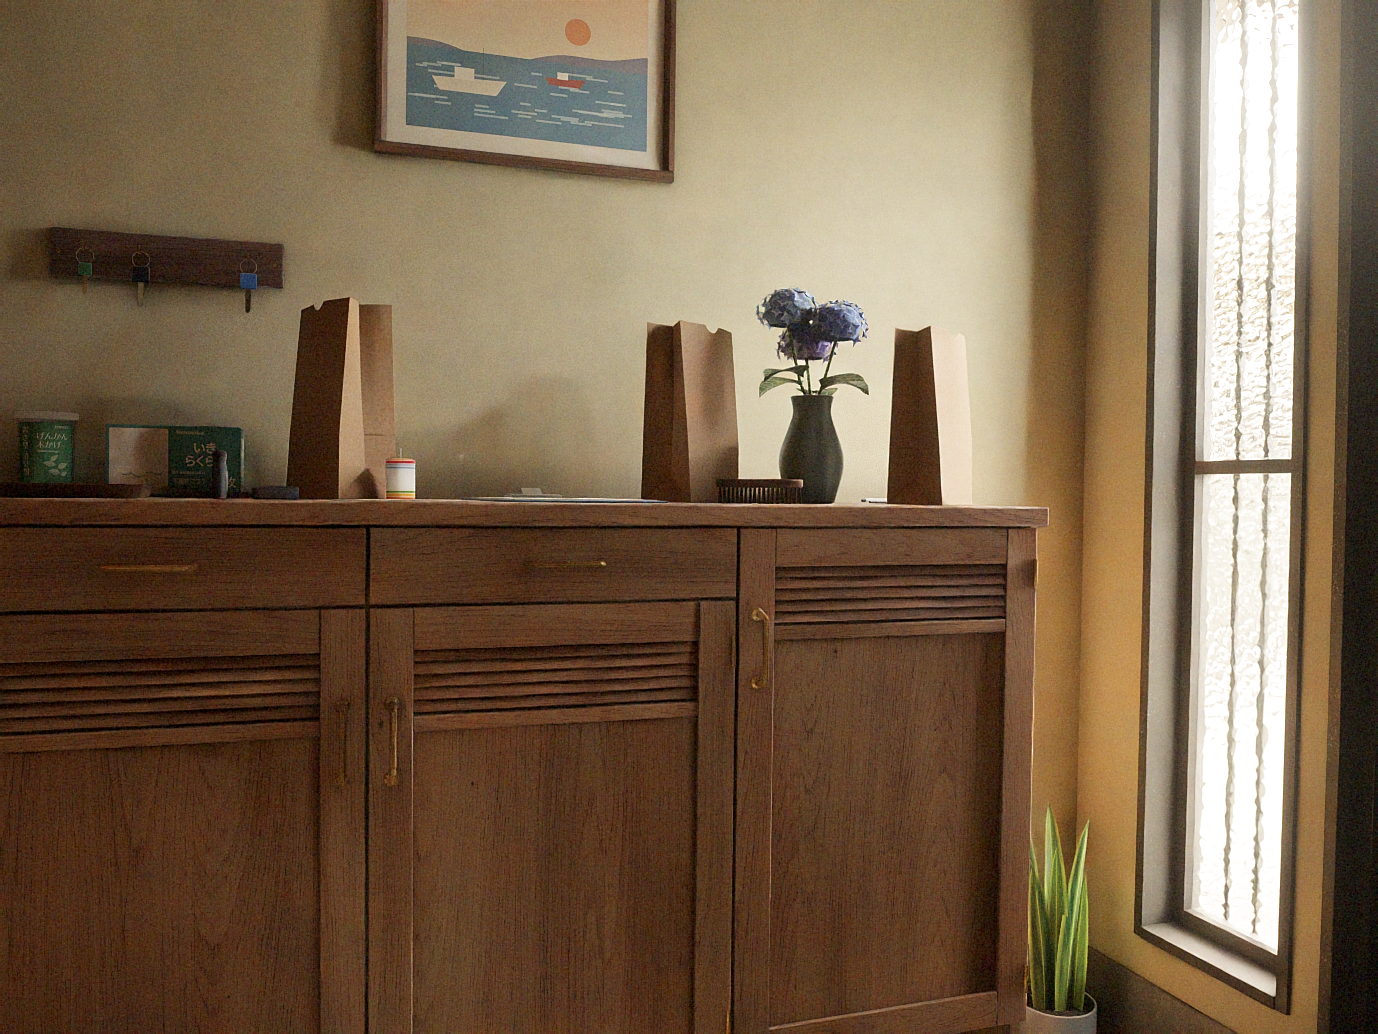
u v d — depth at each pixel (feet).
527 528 4.656
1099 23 6.974
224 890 4.319
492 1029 4.677
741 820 5.002
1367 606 5.281
